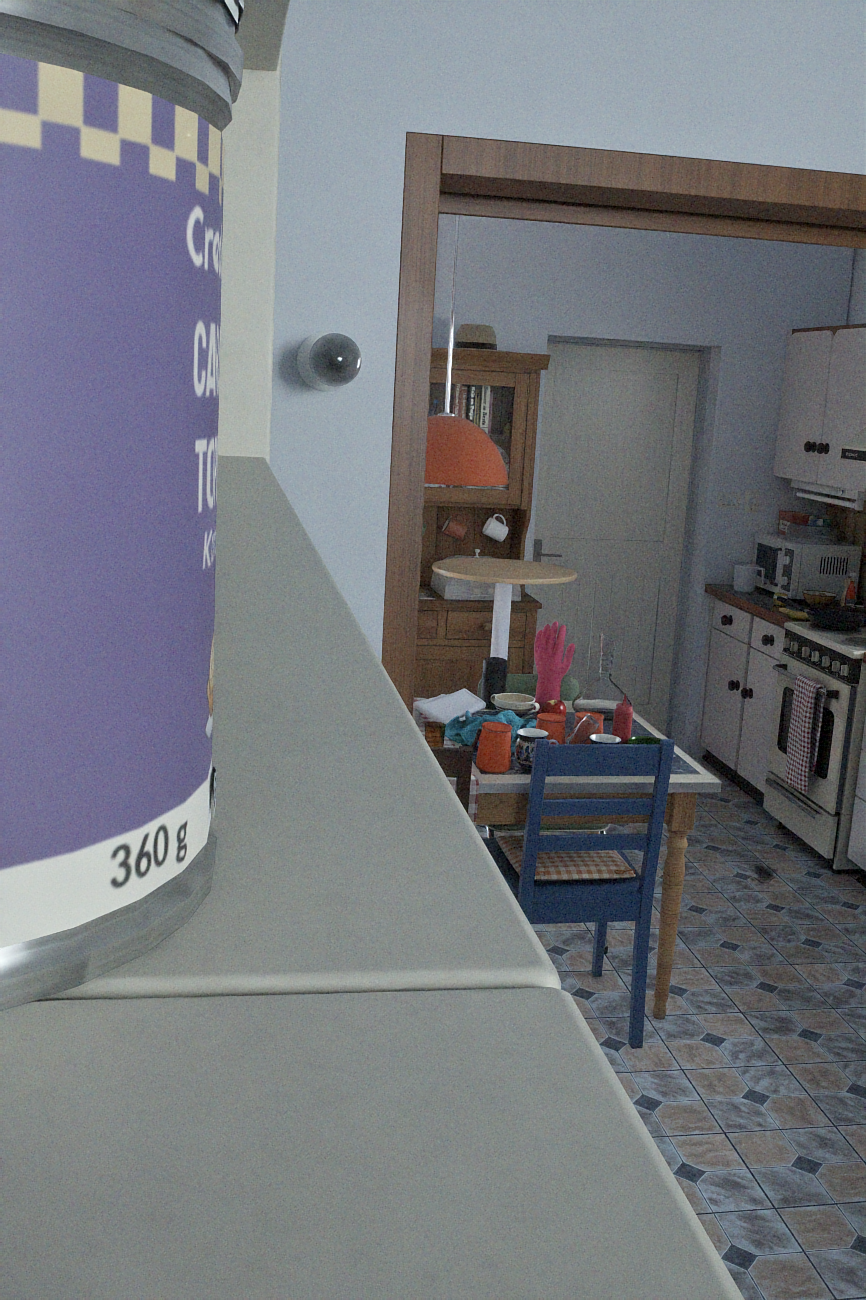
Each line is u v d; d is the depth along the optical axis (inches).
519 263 225.14
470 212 66.91
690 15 59.43
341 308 59.66
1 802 4.04
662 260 229.24
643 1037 139.58
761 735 220.07
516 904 5.31
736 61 60.23
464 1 57.64
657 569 249.46
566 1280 3.02
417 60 57.86
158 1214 3.18
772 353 236.33
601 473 243.88
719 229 69.29
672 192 61.07
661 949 142.09
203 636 4.92
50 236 3.81
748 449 239.52
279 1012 4.25
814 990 152.94
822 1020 145.44
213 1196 3.27
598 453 242.95
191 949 4.69
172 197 4.24
